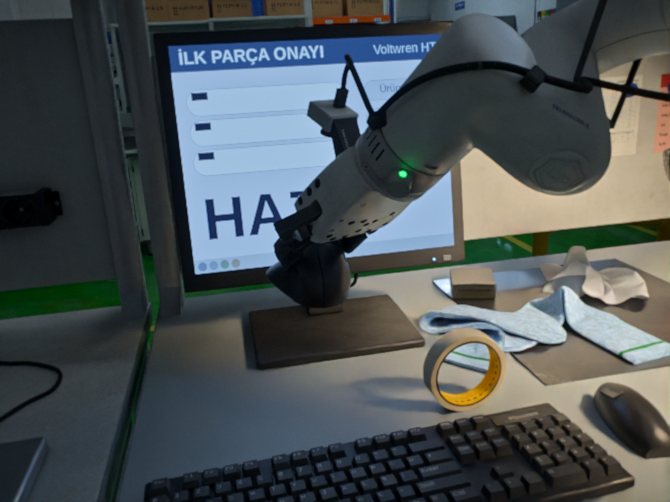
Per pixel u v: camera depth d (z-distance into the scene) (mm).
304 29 802
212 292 3604
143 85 939
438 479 542
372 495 535
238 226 822
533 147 417
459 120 418
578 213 1174
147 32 941
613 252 1212
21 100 923
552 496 527
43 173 959
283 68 803
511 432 607
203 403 734
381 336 858
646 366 758
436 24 835
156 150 970
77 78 930
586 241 4196
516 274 1109
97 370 834
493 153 435
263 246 832
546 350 814
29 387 797
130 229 997
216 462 621
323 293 587
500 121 410
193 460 626
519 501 523
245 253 829
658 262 1140
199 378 796
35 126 937
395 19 10117
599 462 559
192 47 778
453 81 401
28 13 9468
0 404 758
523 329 840
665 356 780
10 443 637
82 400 757
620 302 958
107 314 1033
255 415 702
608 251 1219
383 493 528
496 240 4336
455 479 541
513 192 1134
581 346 820
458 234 886
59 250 997
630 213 1198
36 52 909
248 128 806
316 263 594
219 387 770
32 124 936
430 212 872
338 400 725
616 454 599
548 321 868
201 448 646
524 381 744
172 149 792
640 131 1152
